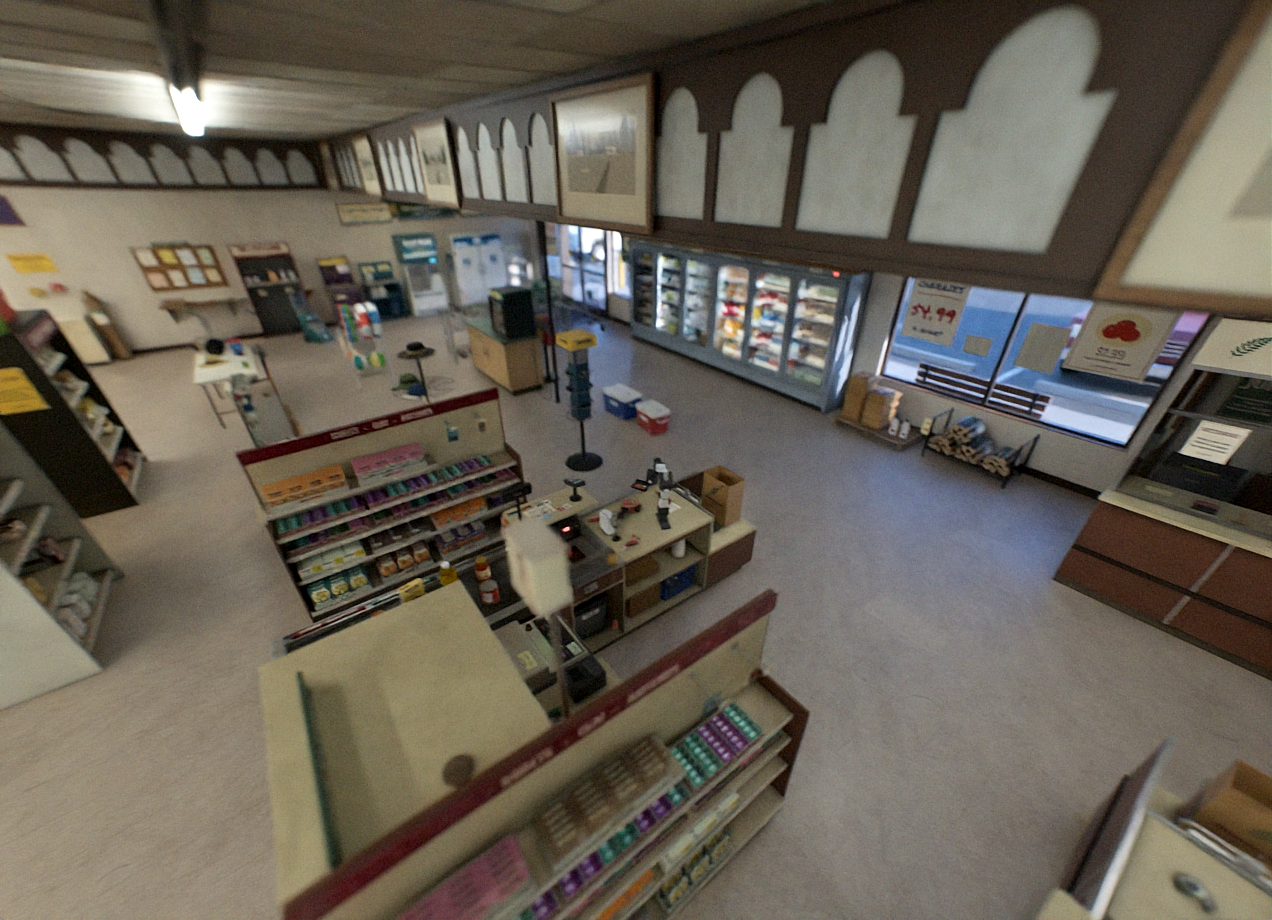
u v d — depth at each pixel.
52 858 2.780
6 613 3.300
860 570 4.539
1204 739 3.233
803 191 2.142
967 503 5.401
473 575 3.329
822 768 3.055
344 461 3.944
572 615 3.354
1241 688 3.538
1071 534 4.935
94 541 4.350
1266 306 1.247
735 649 2.311
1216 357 3.307
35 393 4.788
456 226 12.504
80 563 4.364
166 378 8.958
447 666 2.183
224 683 3.624
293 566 4.006
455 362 9.491
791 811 2.855
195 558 4.794
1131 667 3.658
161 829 2.857
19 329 4.724
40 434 4.919
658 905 2.380
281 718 1.985
